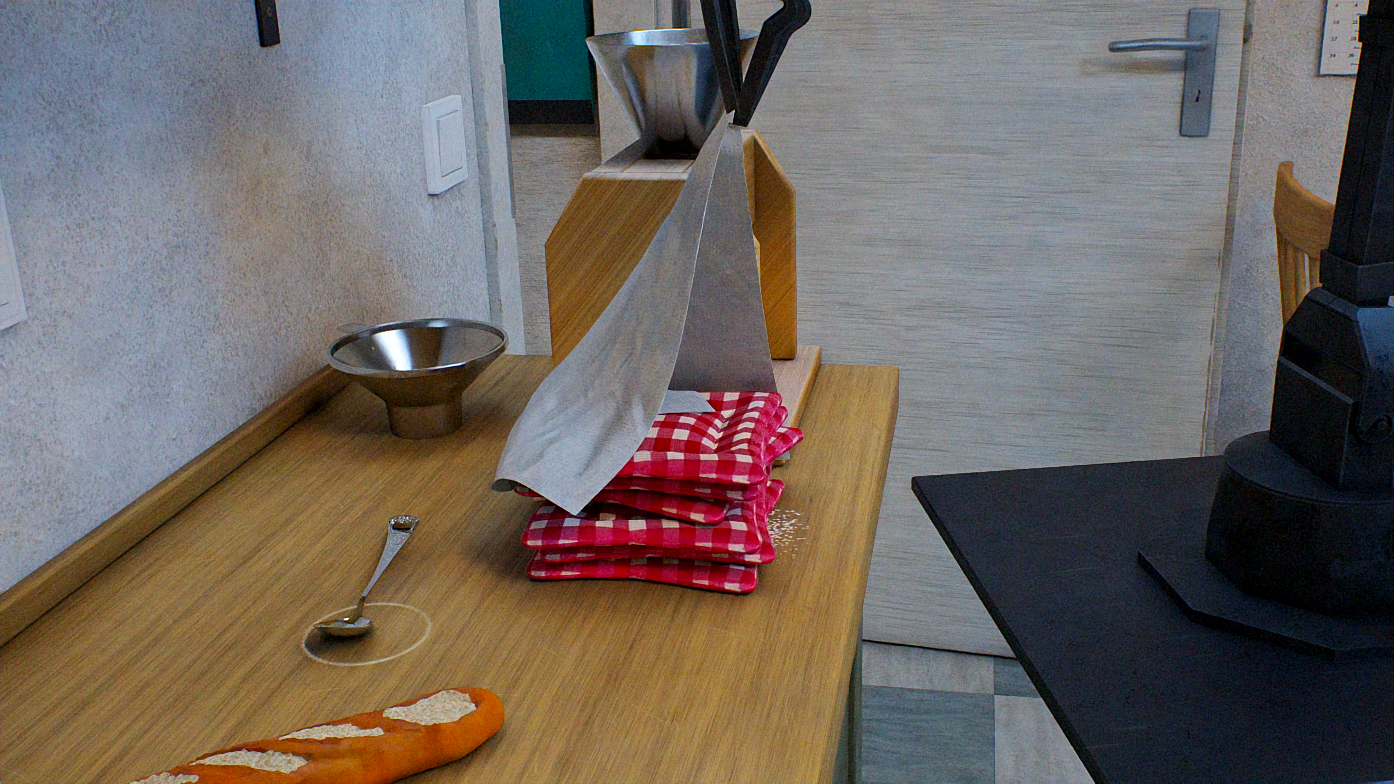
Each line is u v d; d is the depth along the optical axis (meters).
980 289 2.229
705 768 0.612
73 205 0.800
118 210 0.842
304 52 1.065
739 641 0.716
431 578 0.795
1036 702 2.298
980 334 2.253
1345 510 0.831
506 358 1.183
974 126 2.151
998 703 2.298
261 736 0.647
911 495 2.378
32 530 0.774
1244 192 2.232
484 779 0.609
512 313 1.521
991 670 2.397
